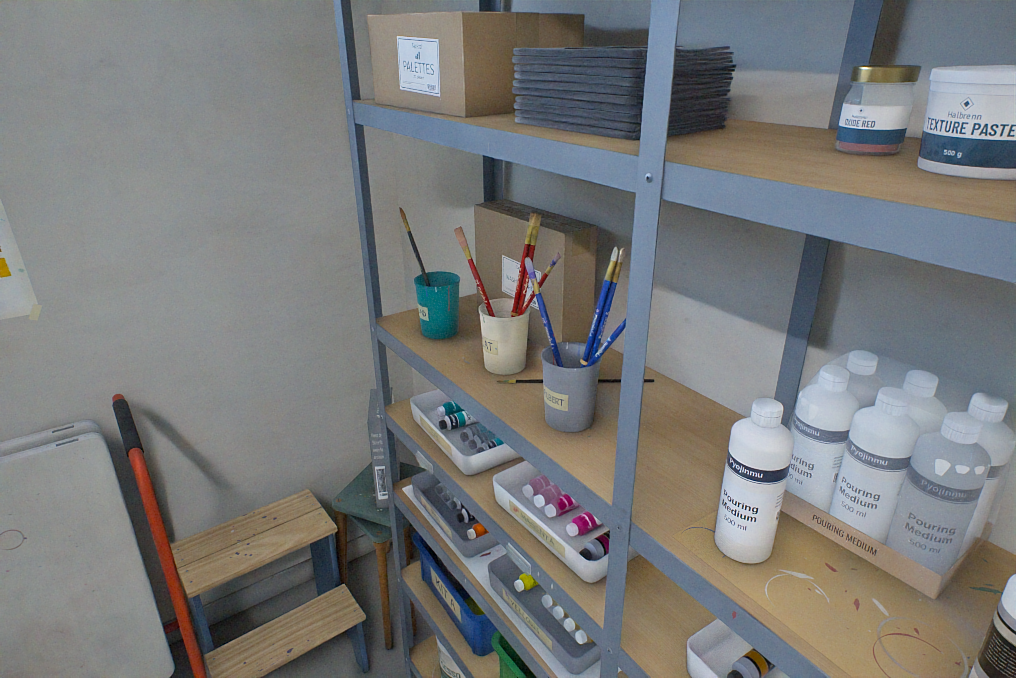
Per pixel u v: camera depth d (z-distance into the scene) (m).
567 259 1.248
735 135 0.832
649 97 0.665
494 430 1.135
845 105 0.690
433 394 1.575
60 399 1.738
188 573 1.811
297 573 2.369
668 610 1.040
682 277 1.188
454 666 1.775
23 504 1.566
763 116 0.979
